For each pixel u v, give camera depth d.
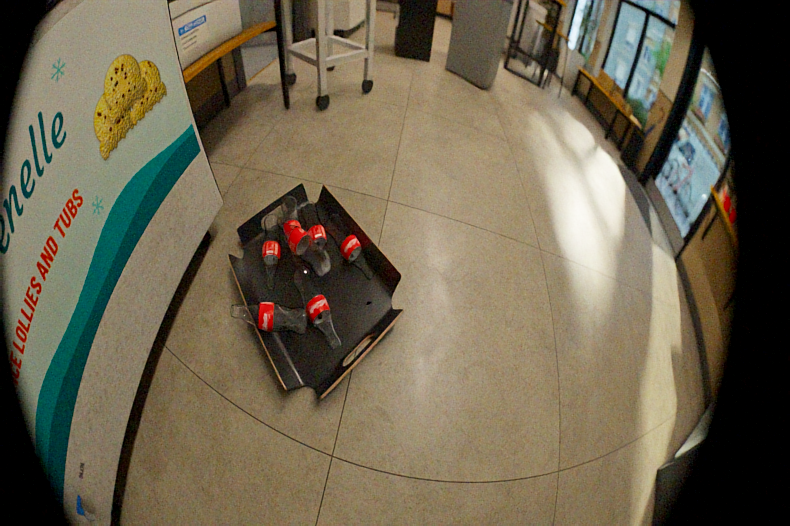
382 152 0.885
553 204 0.824
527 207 0.790
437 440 0.397
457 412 0.427
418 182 0.804
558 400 0.412
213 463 0.321
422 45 1.552
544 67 1.805
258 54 1.719
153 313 0.363
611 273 0.636
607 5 1.295
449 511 0.312
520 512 0.280
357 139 0.925
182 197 0.431
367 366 0.481
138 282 0.317
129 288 0.291
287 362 0.460
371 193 0.760
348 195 0.749
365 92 1.190
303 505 0.314
